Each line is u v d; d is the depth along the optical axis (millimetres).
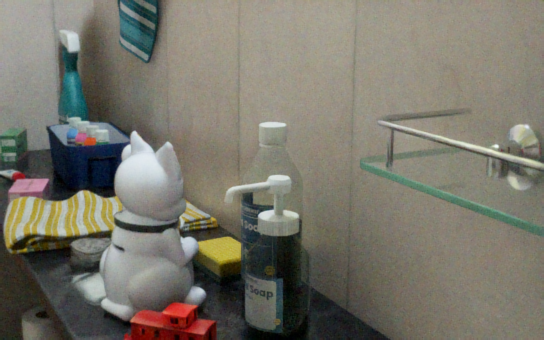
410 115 648
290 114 1010
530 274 665
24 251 1110
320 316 913
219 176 1237
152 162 876
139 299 877
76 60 1708
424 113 655
